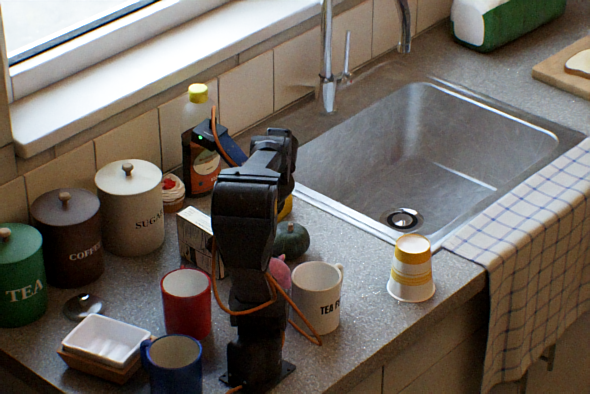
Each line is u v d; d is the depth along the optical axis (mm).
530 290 2530
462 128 2891
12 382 2222
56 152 2389
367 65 2979
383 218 2798
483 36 2986
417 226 2774
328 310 2199
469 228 2466
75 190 2339
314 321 2206
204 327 2206
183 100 2579
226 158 2095
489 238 2445
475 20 2985
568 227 2545
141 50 2570
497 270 2392
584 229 2609
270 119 2791
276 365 2119
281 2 2737
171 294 2165
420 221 2789
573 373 2960
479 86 2902
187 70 2526
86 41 2492
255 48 2690
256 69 2707
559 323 2686
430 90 2912
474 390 2617
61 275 2314
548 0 3080
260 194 1820
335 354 2187
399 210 2822
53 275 2319
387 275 2358
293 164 2180
